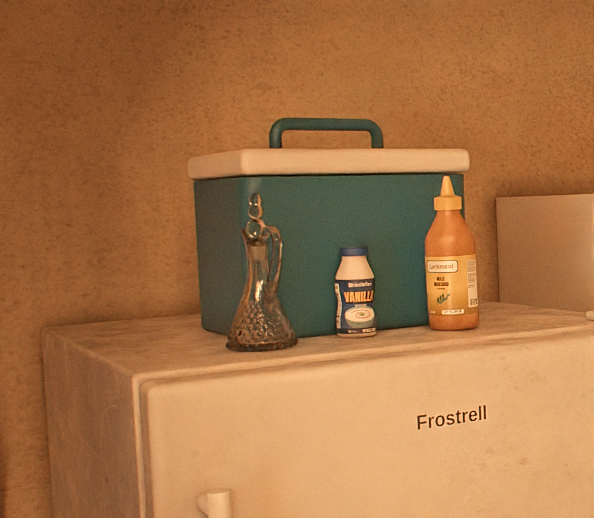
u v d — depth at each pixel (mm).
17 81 1544
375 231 1362
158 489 1026
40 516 1587
